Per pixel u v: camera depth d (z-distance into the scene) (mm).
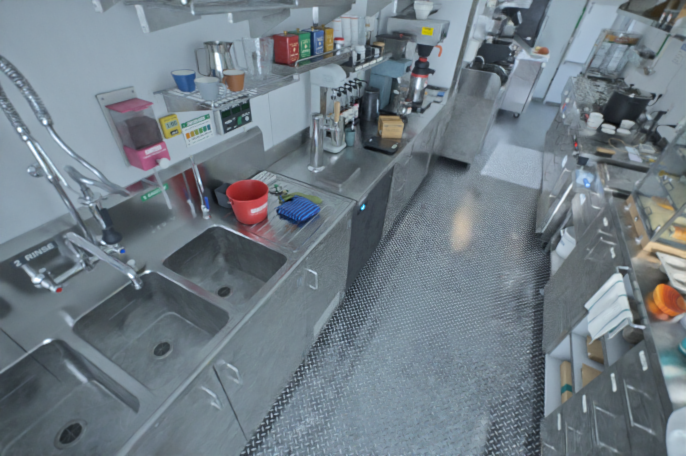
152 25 991
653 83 3055
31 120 846
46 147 894
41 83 838
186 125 1266
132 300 1155
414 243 2748
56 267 988
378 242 2518
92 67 926
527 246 2804
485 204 3296
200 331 1259
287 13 1264
